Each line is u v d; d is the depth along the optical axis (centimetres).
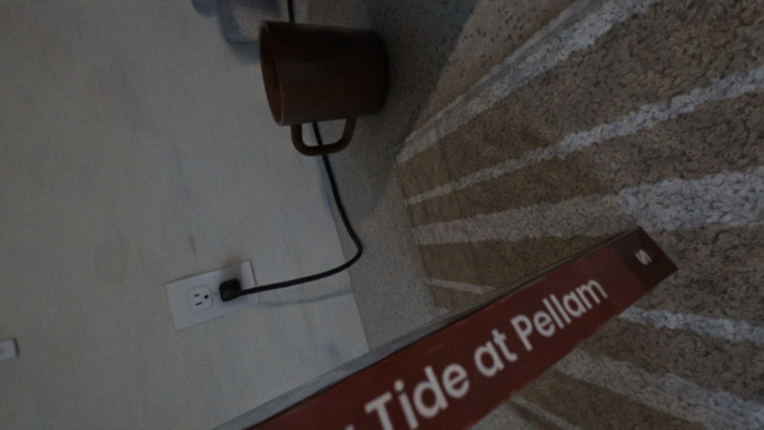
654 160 10.3
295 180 50.3
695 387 10.7
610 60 10.8
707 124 9.0
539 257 15.3
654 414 12.1
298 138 27.0
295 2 42.9
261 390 42.9
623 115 10.8
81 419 34.8
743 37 8.0
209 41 48.3
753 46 7.9
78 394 35.0
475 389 6.2
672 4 9.1
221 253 43.8
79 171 38.6
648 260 10.0
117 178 40.1
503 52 15.0
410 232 27.8
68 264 36.6
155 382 38.1
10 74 37.4
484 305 7.8
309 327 47.1
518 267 16.7
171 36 46.0
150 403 37.6
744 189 8.6
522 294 7.8
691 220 9.8
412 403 5.7
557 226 14.0
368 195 34.9
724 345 9.7
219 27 49.4
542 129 13.6
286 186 49.4
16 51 38.0
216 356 41.3
